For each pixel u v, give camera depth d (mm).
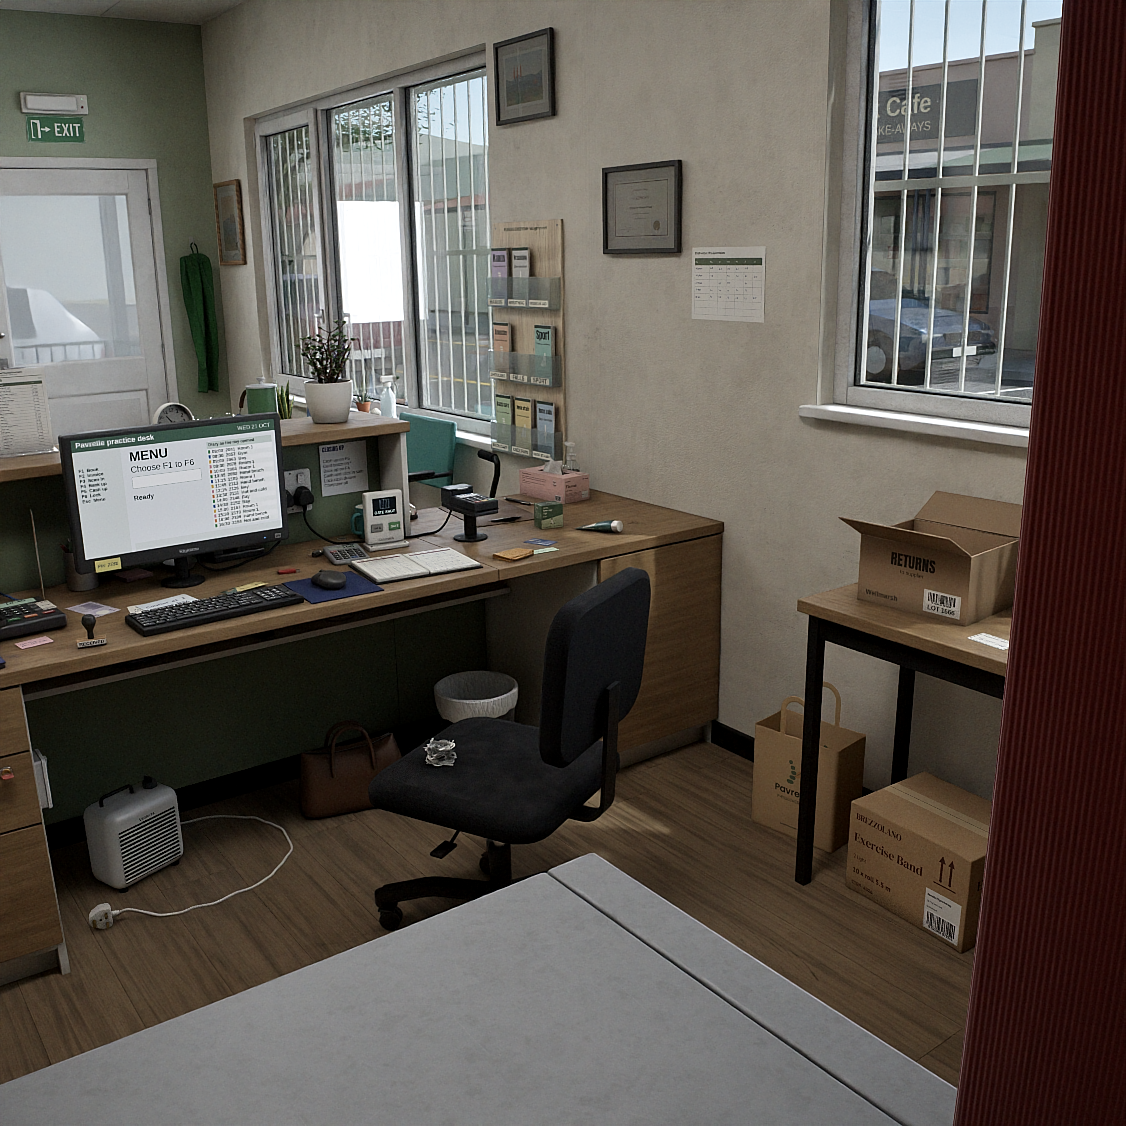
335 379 3150
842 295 2939
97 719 2952
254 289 6050
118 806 2730
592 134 3547
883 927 2563
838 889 2725
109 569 2620
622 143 3440
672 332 3407
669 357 3438
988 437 2543
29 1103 280
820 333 2947
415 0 4254
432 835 3021
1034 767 142
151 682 3022
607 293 3626
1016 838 146
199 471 2705
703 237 3229
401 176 4691
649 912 364
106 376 6176
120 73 5876
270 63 5412
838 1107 277
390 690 3497
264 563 2984
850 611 2474
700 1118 275
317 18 4934
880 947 2488
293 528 3184
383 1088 286
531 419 4035
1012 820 146
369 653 3423
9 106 5588
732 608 3403
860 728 3065
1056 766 140
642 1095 283
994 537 2501
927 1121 271
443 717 3249
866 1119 272
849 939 2521
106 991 2367
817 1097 280
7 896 2295
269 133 5676
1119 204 121
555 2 3579
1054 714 139
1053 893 143
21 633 2405
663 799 3203
